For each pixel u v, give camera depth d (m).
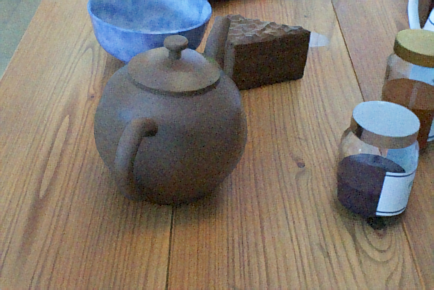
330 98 0.883
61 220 0.659
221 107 0.644
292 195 0.716
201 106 0.635
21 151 0.744
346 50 0.999
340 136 0.813
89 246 0.634
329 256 0.646
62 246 0.631
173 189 0.654
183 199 0.677
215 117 0.638
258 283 0.611
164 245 0.642
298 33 0.877
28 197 0.683
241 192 0.714
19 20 2.789
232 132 0.655
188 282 0.606
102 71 0.897
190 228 0.664
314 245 0.656
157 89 0.630
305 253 0.647
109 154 0.654
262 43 0.857
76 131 0.782
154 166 0.636
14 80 0.864
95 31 0.880
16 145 0.752
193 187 0.657
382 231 0.680
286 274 0.623
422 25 1.065
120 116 0.638
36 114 0.805
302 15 1.087
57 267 0.609
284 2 1.124
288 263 0.634
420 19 1.067
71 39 0.964
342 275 0.626
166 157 0.632
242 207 0.695
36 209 0.670
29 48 0.935
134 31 0.838
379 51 1.004
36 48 0.936
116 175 0.610
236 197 0.707
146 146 0.632
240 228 0.669
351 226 0.683
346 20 1.084
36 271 0.603
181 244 0.645
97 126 0.668
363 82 0.924
